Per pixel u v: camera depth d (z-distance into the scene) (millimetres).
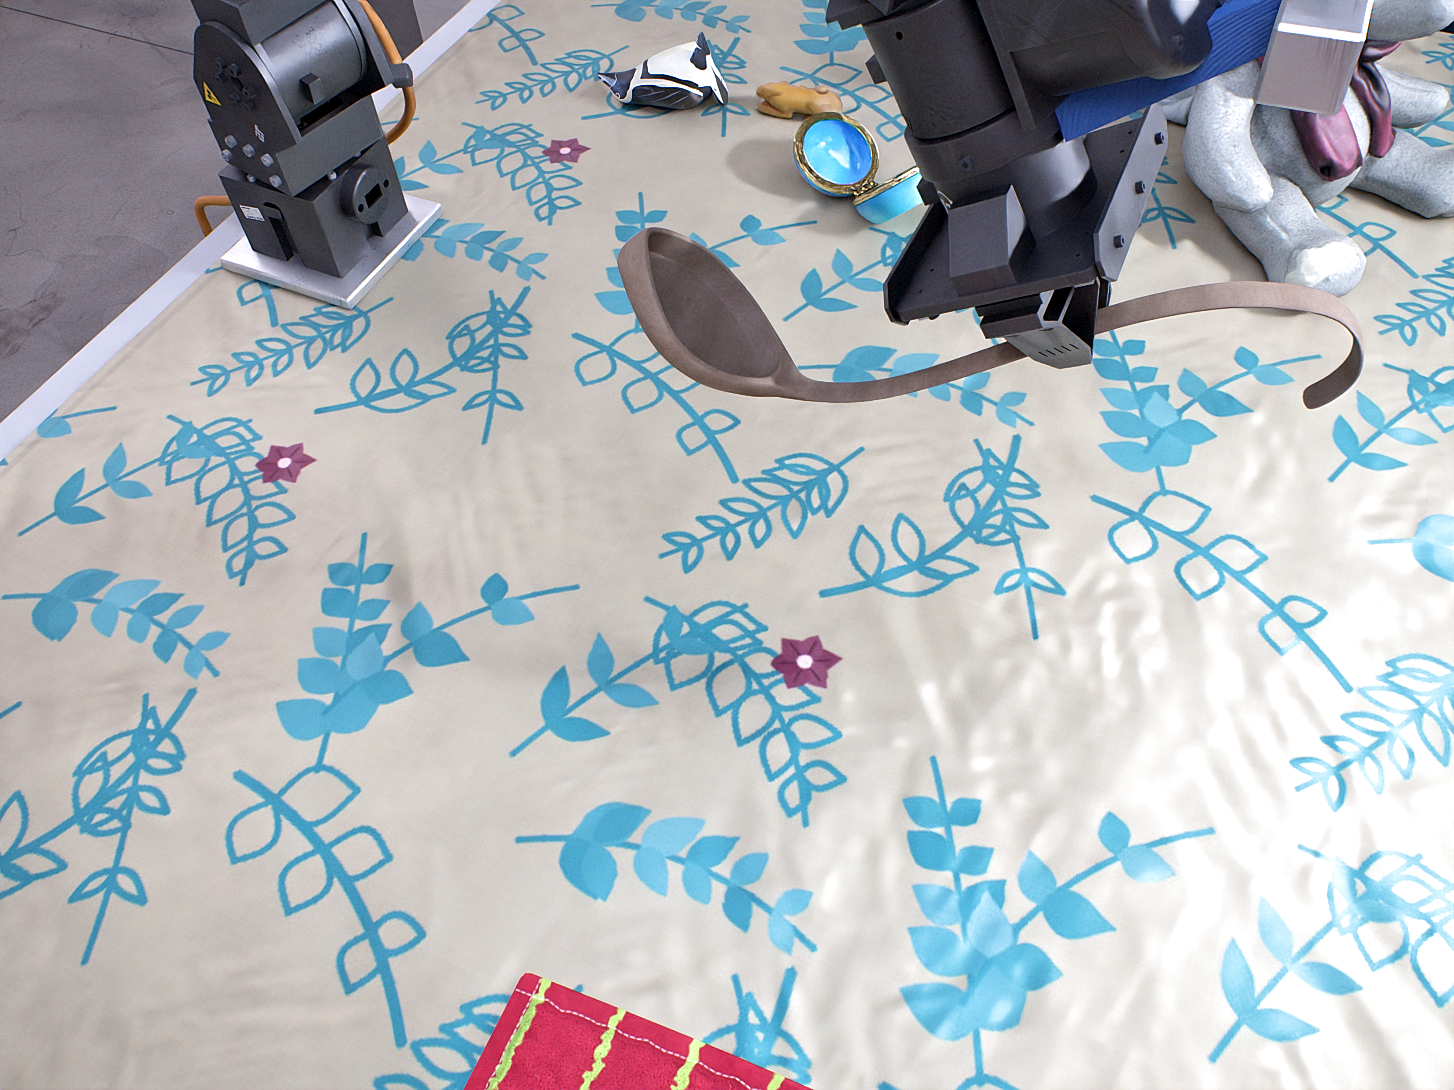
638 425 727
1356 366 460
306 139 739
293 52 680
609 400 741
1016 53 373
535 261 828
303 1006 520
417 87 972
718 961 525
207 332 796
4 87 2618
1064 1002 508
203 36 679
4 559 682
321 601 655
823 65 968
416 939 536
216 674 628
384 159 807
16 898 555
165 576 670
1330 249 730
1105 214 400
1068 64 367
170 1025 516
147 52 2681
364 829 570
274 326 797
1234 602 631
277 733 605
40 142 2474
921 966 520
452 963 529
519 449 719
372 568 668
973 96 401
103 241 2254
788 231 837
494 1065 499
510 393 749
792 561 659
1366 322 758
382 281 821
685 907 541
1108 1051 495
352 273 812
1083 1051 496
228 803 582
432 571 665
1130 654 614
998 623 629
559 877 552
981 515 674
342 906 547
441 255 836
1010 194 415
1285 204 766
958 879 544
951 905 536
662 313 490
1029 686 604
